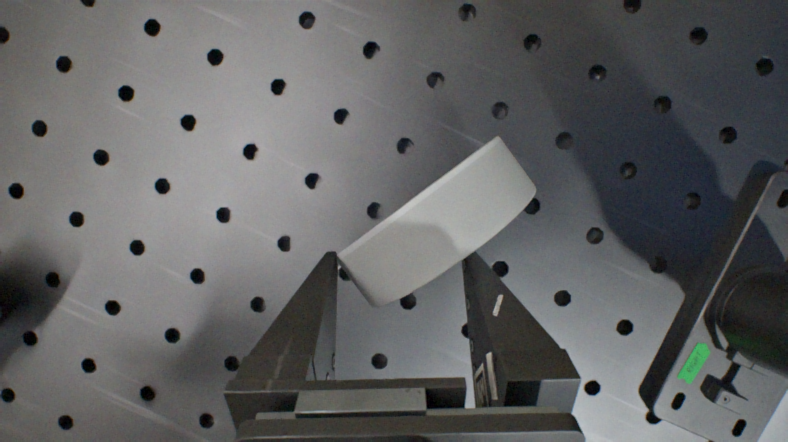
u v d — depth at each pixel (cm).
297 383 13.0
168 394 30.7
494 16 27.7
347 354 29.9
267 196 29.2
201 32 28.5
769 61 27.4
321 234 29.3
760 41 27.2
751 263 27.3
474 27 27.8
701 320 27.7
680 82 27.6
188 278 29.9
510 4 27.6
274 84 29.2
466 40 27.9
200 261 29.8
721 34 27.2
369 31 28.1
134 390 30.8
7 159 29.7
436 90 28.2
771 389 27.9
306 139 28.8
